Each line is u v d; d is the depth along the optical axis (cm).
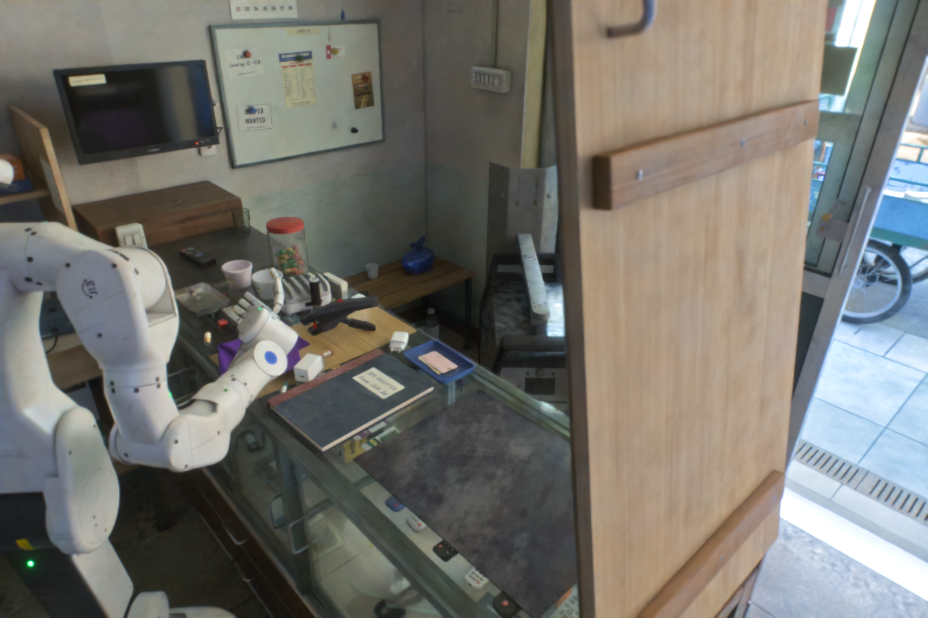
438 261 320.8
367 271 299.9
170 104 206.0
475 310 324.3
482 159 285.5
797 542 217.9
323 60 258.1
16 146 199.1
